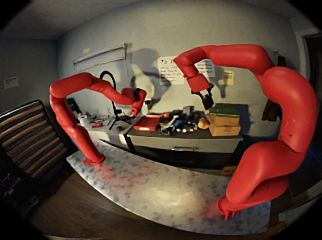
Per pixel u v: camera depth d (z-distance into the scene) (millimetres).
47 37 572
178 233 311
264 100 739
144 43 734
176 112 899
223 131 609
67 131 457
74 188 737
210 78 786
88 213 449
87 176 424
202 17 504
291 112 98
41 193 397
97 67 923
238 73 702
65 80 290
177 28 614
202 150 683
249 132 937
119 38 733
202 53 349
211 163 745
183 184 393
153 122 910
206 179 402
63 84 288
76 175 955
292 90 84
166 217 222
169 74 842
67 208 414
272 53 491
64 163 1116
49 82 950
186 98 918
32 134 575
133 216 517
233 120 581
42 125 725
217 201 264
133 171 493
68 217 296
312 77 520
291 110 97
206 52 349
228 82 763
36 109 647
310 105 60
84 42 783
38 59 656
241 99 803
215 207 235
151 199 319
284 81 92
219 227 126
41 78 808
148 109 1031
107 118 1078
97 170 481
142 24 632
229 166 821
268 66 159
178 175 453
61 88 288
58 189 634
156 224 432
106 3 395
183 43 681
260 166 106
